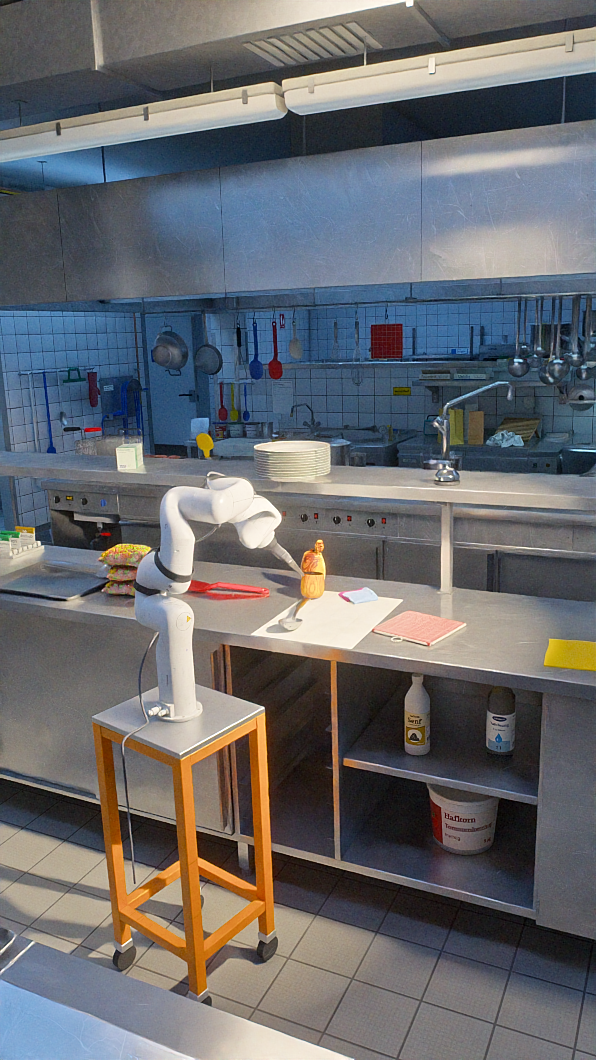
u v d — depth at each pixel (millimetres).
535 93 4728
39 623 2811
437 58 2683
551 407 6506
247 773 2655
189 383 10217
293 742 2974
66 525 5118
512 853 2505
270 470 2742
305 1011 2159
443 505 2624
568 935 2402
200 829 2711
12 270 4526
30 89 3331
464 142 3382
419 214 3526
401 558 4068
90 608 2676
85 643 2713
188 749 1962
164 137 5528
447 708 2734
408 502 3994
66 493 4893
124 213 4142
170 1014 1053
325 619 2508
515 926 2446
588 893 2150
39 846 2905
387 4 2589
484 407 6732
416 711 2400
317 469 2727
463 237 3470
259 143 5788
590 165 3204
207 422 7388
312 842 2591
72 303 5873
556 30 3724
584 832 2116
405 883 2414
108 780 2176
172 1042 1011
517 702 2766
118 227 4176
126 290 4241
